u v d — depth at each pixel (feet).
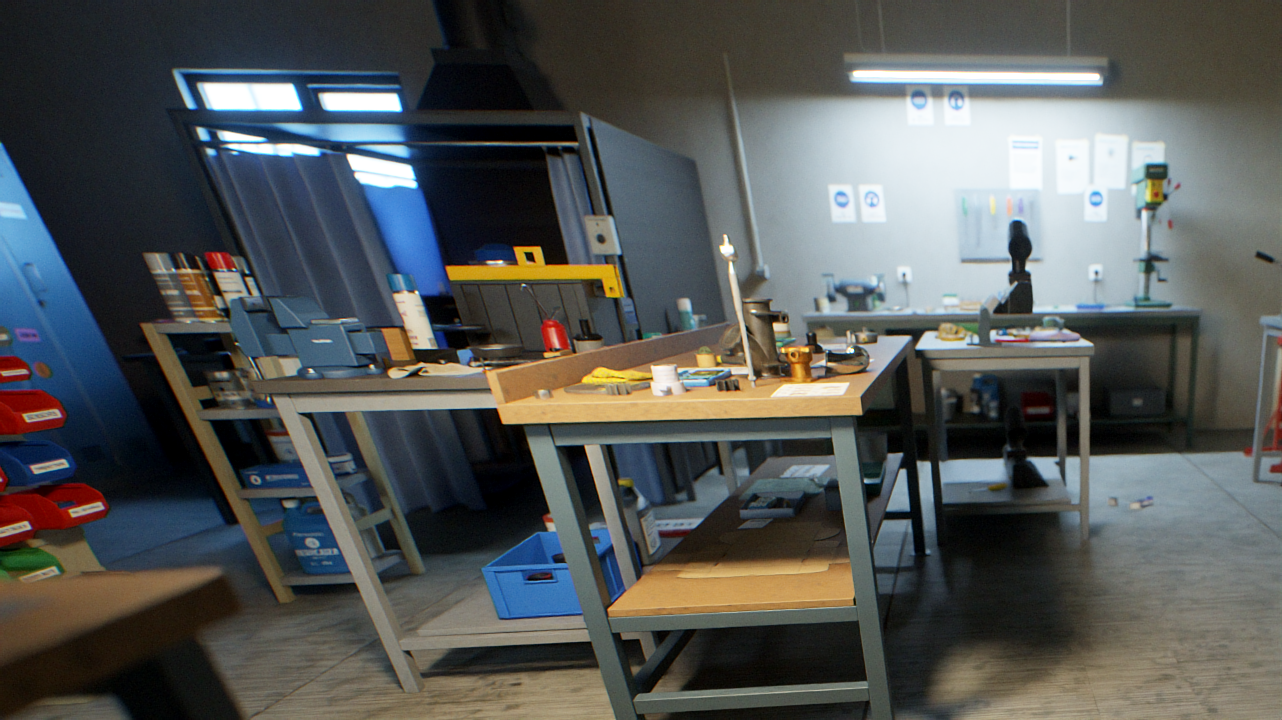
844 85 17.418
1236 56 17.933
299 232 12.581
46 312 15.605
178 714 2.340
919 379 20.314
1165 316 18.079
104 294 17.708
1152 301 19.234
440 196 17.345
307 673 8.752
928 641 9.363
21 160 16.529
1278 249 19.828
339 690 8.383
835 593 6.579
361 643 9.459
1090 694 8.153
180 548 12.883
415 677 8.276
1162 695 8.120
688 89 17.163
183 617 2.264
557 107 14.350
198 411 9.550
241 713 2.511
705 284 17.665
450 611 8.597
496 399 5.456
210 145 12.359
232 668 8.882
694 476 16.224
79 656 1.999
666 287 15.359
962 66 16.151
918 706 7.960
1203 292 20.094
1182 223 19.340
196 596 2.305
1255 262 19.907
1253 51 17.925
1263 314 20.484
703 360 7.531
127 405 16.989
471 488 14.548
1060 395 14.931
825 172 18.102
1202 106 18.296
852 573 6.368
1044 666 8.741
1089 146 18.416
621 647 6.548
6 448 8.072
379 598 7.853
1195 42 17.736
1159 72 17.916
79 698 2.304
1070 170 18.590
